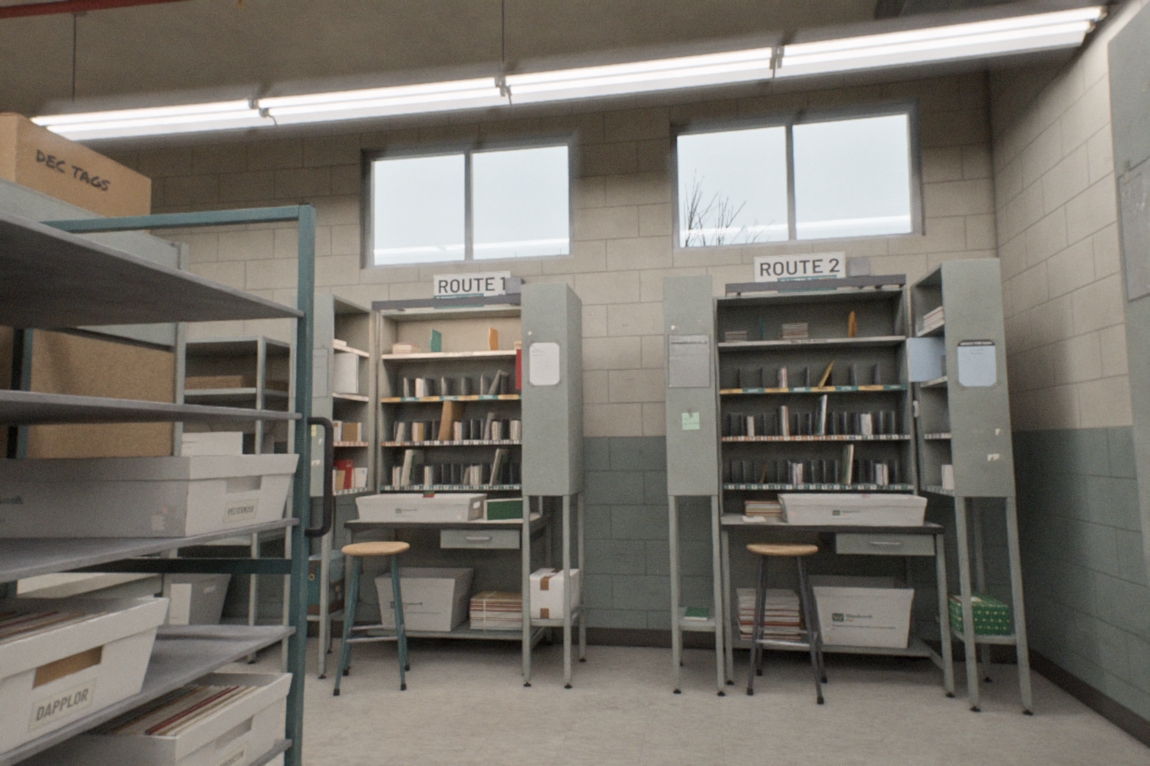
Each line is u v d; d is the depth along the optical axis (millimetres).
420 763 2681
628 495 4253
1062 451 3366
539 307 3652
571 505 4306
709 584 4131
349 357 3932
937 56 3163
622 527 4243
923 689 3440
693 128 4439
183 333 2085
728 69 3229
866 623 3642
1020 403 3778
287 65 4310
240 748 1250
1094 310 3070
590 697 3342
